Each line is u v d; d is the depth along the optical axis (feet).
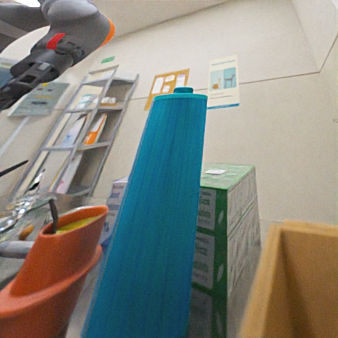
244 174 1.003
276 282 0.295
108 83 5.799
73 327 0.570
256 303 0.240
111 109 5.901
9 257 0.845
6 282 0.764
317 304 0.321
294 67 4.591
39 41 1.088
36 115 7.015
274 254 0.324
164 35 8.281
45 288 0.549
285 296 0.319
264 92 4.495
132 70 7.542
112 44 9.990
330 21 2.337
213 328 0.537
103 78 6.100
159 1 7.626
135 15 8.474
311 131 3.566
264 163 3.551
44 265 0.571
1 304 0.516
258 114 4.209
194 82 5.677
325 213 2.806
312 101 3.906
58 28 1.200
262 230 0.974
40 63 0.905
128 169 4.696
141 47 8.453
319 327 0.306
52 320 0.535
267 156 3.604
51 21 1.195
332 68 2.902
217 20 7.301
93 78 9.277
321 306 0.318
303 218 2.869
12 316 0.494
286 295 0.326
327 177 3.054
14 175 6.131
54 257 0.587
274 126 3.903
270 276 0.281
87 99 6.018
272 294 0.268
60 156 7.375
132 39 9.366
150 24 9.347
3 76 13.139
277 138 3.733
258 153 3.703
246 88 4.775
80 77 8.822
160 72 6.693
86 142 5.115
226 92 4.952
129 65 7.887
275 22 5.881
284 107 4.068
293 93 4.184
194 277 0.694
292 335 0.303
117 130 5.730
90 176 5.045
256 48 5.512
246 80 4.935
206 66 5.906
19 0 6.681
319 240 0.365
